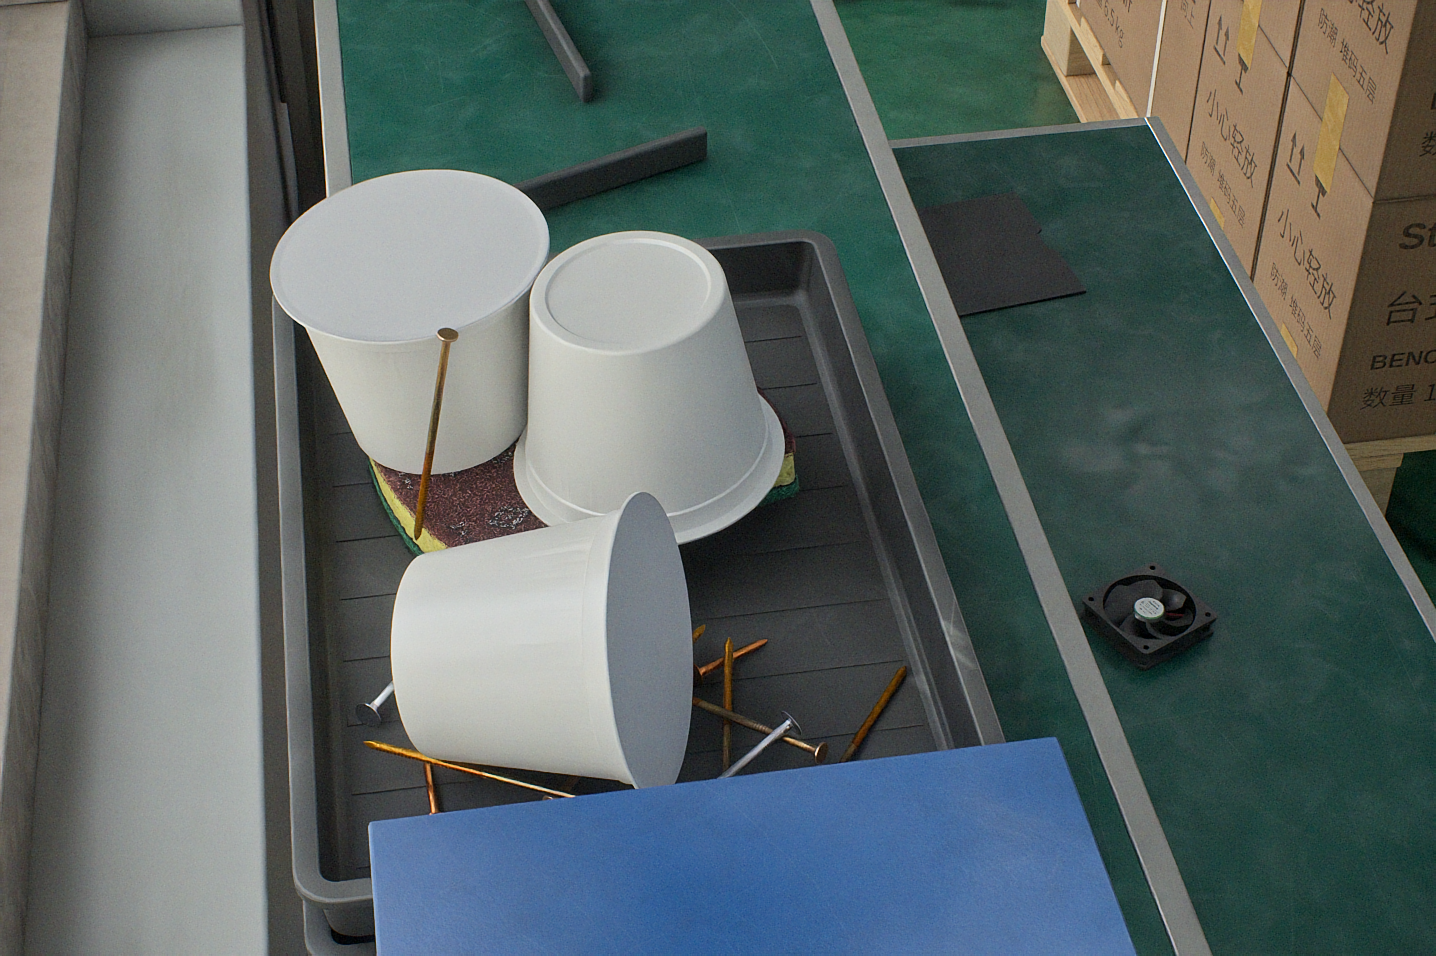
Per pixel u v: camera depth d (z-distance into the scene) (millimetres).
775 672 788
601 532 707
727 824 528
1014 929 506
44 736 1015
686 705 763
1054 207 1787
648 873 517
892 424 845
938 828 527
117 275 1267
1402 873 1301
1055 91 3370
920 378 961
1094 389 1622
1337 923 1275
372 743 748
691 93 1124
